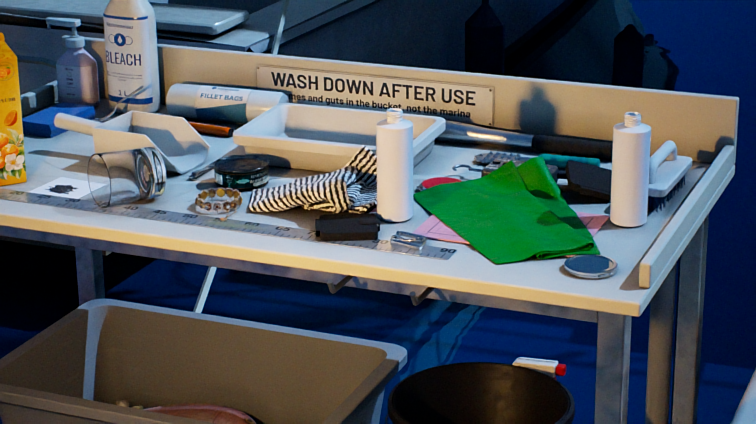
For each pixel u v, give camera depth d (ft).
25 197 8.100
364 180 8.145
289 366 9.476
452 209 7.824
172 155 8.678
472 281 7.018
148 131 8.775
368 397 8.686
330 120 8.947
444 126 8.701
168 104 9.343
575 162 8.148
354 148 8.265
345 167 8.114
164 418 8.421
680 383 8.778
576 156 8.668
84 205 7.976
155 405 9.879
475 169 8.295
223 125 9.287
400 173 7.622
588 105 8.682
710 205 7.985
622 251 7.321
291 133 9.023
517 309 7.179
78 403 8.596
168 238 7.559
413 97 9.052
